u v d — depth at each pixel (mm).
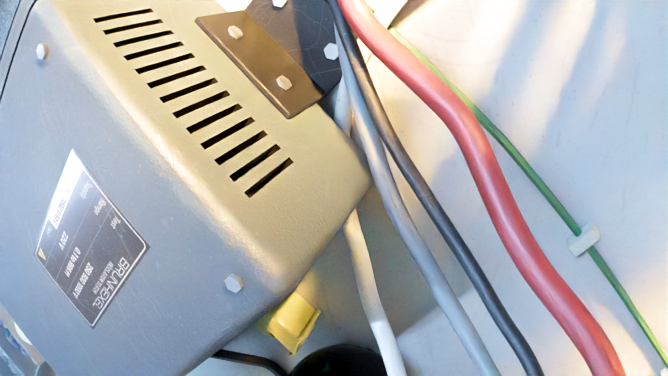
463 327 197
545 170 214
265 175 167
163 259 155
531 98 205
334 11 198
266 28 232
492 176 167
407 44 210
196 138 153
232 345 324
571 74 195
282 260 146
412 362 278
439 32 209
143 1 180
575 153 206
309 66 231
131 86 146
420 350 273
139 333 176
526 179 219
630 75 185
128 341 182
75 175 157
